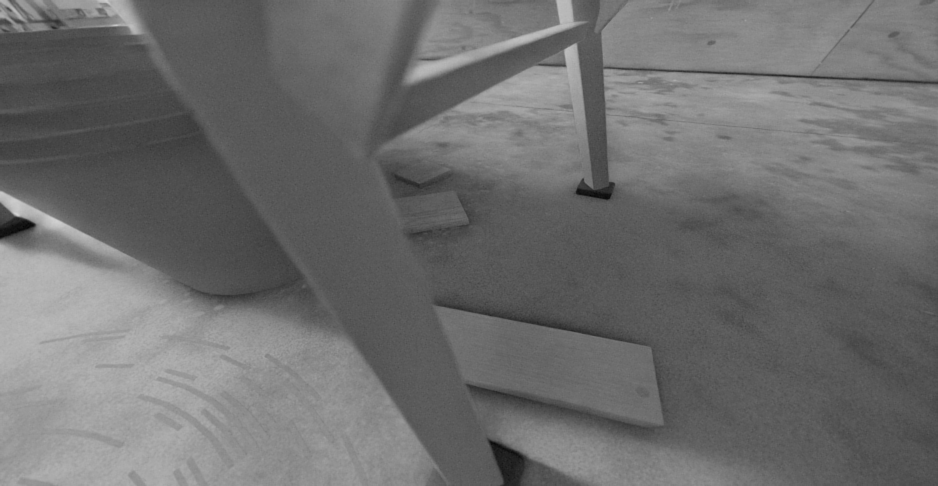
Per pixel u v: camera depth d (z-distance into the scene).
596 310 0.409
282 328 0.399
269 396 0.330
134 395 0.335
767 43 1.372
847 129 0.899
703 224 0.553
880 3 1.169
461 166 0.766
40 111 0.206
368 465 0.279
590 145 0.520
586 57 0.395
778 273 0.454
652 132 0.918
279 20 0.064
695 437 0.290
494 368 0.316
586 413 0.309
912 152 0.767
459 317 0.367
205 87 0.073
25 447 0.298
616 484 0.264
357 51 0.064
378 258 0.111
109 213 0.285
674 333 0.379
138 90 0.230
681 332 0.380
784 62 1.398
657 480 0.266
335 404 0.322
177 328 0.403
